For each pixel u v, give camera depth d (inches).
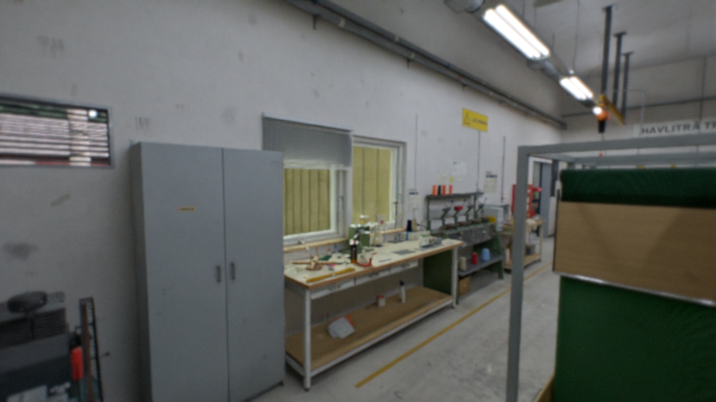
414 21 158.68
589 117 346.36
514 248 59.87
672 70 297.23
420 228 173.59
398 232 155.65
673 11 206.95
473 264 176.19
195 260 75.97
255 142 103.42
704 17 214.25
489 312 152.13
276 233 91.00
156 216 69.71
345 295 136.43
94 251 76.31
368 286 146.50
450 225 170.26
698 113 286.23
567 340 73.14
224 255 80.82
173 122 86.45
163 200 70.47
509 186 261.39
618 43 239.18
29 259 68.67
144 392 79.98
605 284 67.38
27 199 67.91
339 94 127.24
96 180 75.77
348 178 133.50
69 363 55.23
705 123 283.22
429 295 156.49
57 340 54.85
